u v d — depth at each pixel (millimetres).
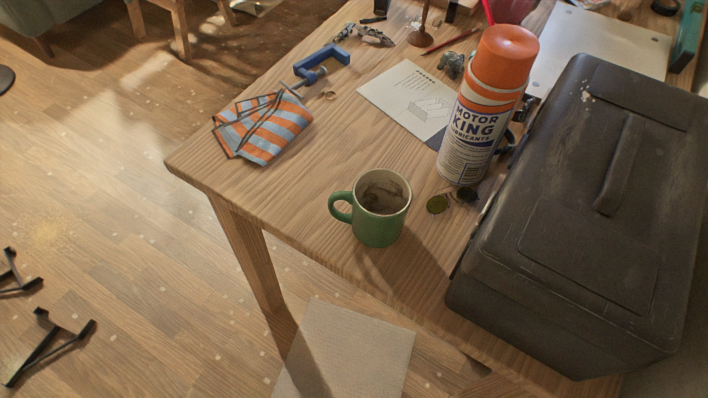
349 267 586
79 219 1478
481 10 957
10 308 1292
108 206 1512
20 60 1948
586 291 385
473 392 846
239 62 1985
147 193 1550
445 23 923
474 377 1224
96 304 1309
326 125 737
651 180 462
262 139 692
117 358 1221
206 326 1282
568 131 500
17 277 1321
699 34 935
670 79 841
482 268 427
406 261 594
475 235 466
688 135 504
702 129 510
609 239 415
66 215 1486
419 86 799
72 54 1983
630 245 412
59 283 1343
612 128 506
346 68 826
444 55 808
